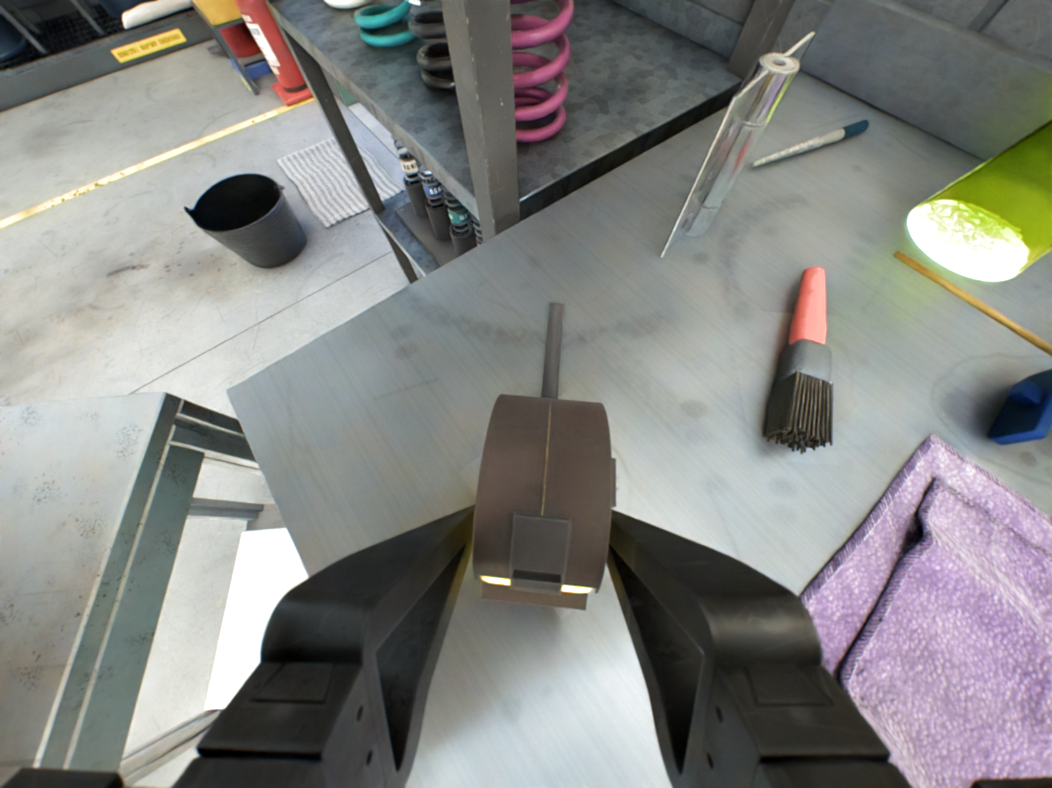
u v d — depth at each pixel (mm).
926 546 162
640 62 399
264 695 54
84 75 2033
